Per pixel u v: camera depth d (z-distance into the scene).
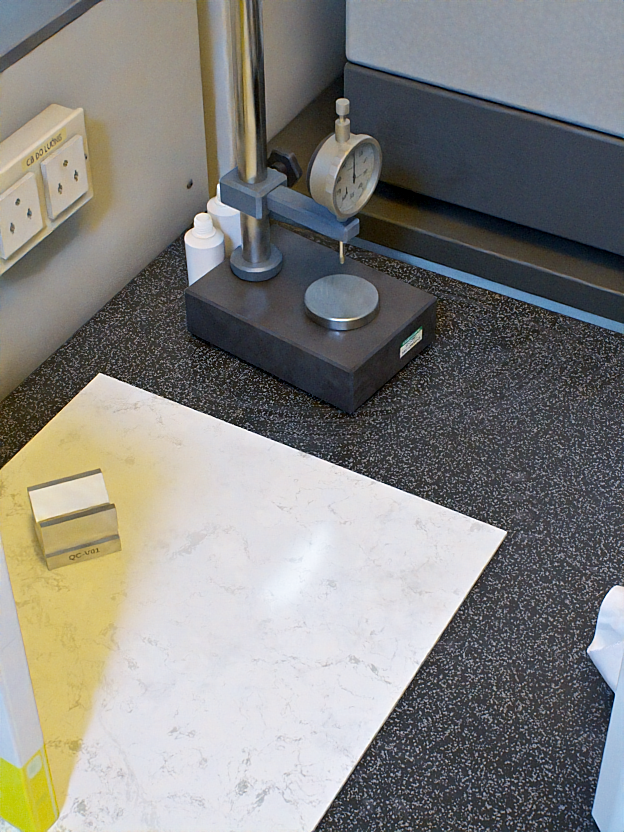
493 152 1.231
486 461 1.092
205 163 1.312
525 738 0.917
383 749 0.913
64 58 1.086
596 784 0.893
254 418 1.128
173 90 1.228
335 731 0.918
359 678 0.947
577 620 0.984
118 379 1.161
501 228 1.299
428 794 0.889
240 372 1.166
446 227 1.301
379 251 1.350
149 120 1.211
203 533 1.038
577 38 1.131
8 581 0.740
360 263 1.190
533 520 1.049
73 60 1.096
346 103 1.031
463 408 1.133
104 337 1.198
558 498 1.064
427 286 1.241
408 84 1.234
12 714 0.790
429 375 1.161
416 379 1.158
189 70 1.239
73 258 1.181
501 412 1.129
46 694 0.941
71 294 1.196
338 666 0.954
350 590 1.000
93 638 0.973
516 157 1.223
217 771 0.898
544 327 1.201
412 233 1.305
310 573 1.011
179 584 1.005
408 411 1.131
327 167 1.046
